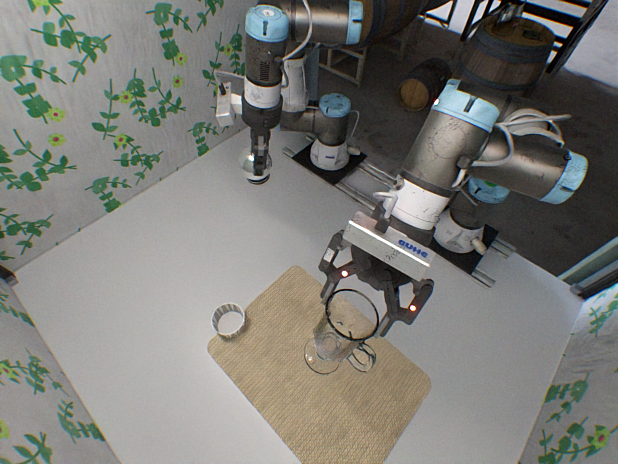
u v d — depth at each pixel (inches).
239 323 30.03
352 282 32.83
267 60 18.97
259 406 26.10
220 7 33.67
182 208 38.15
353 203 38.93
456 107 11.99
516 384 27.42
